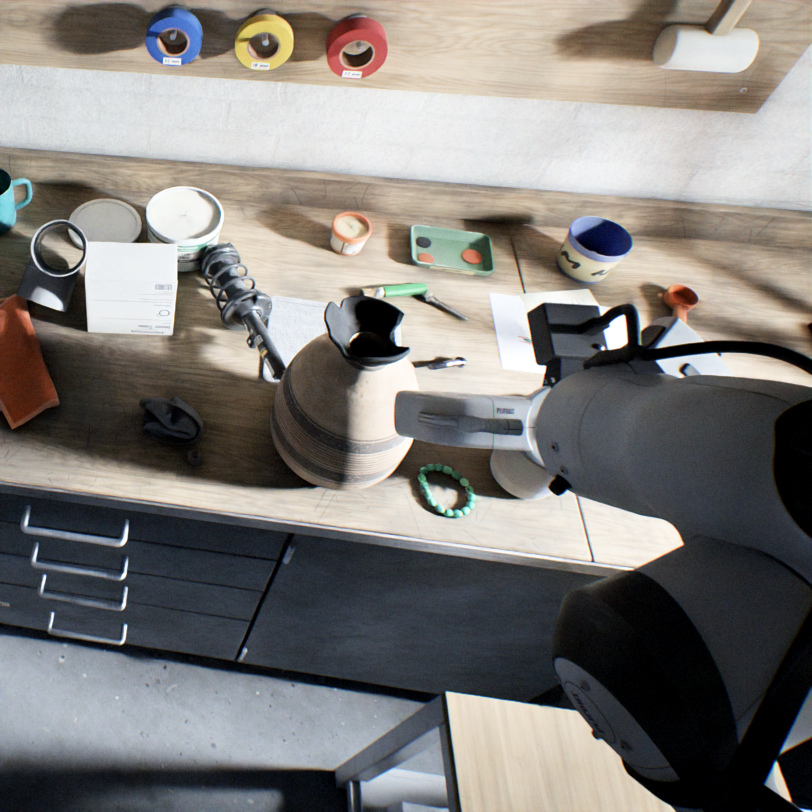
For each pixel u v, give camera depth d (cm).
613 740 39.9
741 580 39.2
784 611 37.7
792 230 127.0
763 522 35.9
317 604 129.9
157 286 113.4
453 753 100.5
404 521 102.2
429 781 147.4
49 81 130.5
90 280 113.5
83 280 130.6
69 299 121.7
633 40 107.0
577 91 114.2
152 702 169.8
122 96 130.4
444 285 127.2
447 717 103.3
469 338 120.4
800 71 108.6
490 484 105.1
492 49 111.3
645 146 121.8
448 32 110.4
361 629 135.9
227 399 114.9
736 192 125.7
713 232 129.9
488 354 118.4
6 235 137.9
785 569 38.9
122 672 173.8
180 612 144.7
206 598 136.4
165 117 132.4
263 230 136.5
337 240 130.2
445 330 121.5
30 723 168.0
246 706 168.7
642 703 37.7
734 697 36.6
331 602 128.1
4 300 127.6
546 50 110.1
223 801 157.8
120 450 110.2
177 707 169.0
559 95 115.2
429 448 108.8
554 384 55.2
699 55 100.2
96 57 123.0
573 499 103.3
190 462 108.2
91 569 134.3
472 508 102.3
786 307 122.0
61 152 141.1
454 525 101.6
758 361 115.9
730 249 130.0
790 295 123.5
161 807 157.5
